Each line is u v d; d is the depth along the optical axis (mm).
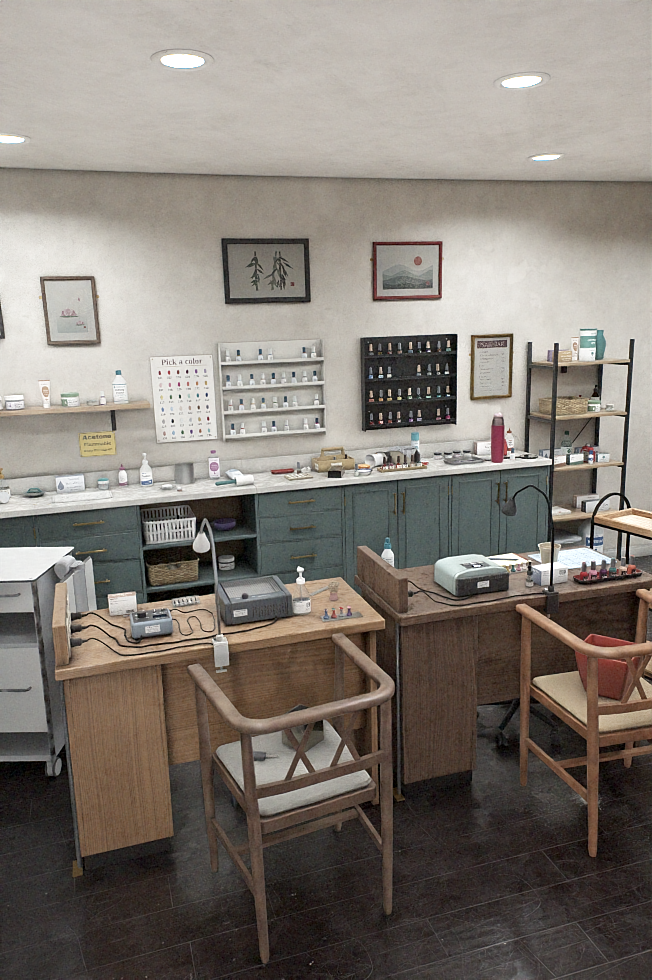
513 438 5136
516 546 4952
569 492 5483
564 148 3966
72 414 4372
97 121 3142
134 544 4211
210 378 4553
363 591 3215
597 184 5051
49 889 2583
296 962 2261
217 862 2620
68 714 2521
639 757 3220
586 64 2621
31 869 2680
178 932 2384
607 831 2777
